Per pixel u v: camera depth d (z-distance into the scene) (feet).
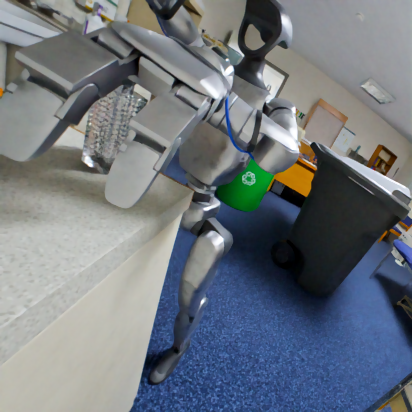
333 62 11.652
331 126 15.097
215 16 8.431
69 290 0.410
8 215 0.407
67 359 0.485
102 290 0.550
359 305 6.226
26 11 2.605
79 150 0.751
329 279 5.196
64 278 0.393
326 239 4.941
